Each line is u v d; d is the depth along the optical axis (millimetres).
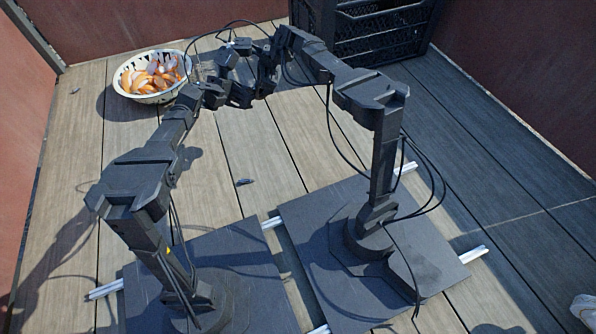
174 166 408
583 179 876
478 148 960
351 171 923
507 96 1048
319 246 756
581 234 775
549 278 712
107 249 796
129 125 1081
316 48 593
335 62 560
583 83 819
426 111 1070
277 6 1460
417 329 631
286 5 1472
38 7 1119
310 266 726
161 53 1213
